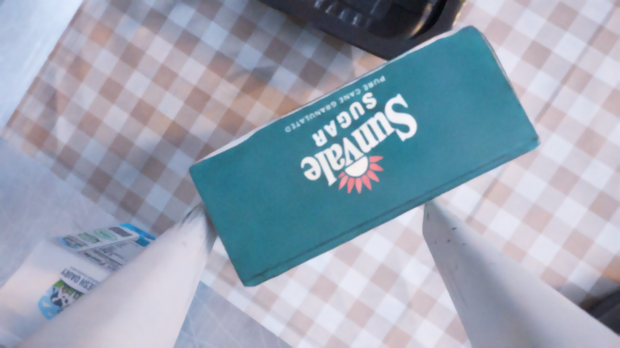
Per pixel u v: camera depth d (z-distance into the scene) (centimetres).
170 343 10.5
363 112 12.9
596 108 28.8
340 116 13.0
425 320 29.8
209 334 31.6
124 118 32.4
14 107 33.5
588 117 28.8
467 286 11.3
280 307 30.9
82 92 32.8
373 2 30.2
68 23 33.0
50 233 33.0
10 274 33.4
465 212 29.6
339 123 13.0
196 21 31.9
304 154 13.0
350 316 30.4
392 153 12.8
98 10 32.8
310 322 30.7
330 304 30.6
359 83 13.0
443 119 12.7
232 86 31.5
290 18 31.1
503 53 29.5
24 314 22.3
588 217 28.8
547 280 29.0
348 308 30.4
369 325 30.2
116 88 32.5
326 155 13.0
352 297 30.4
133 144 32.3
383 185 12.8
